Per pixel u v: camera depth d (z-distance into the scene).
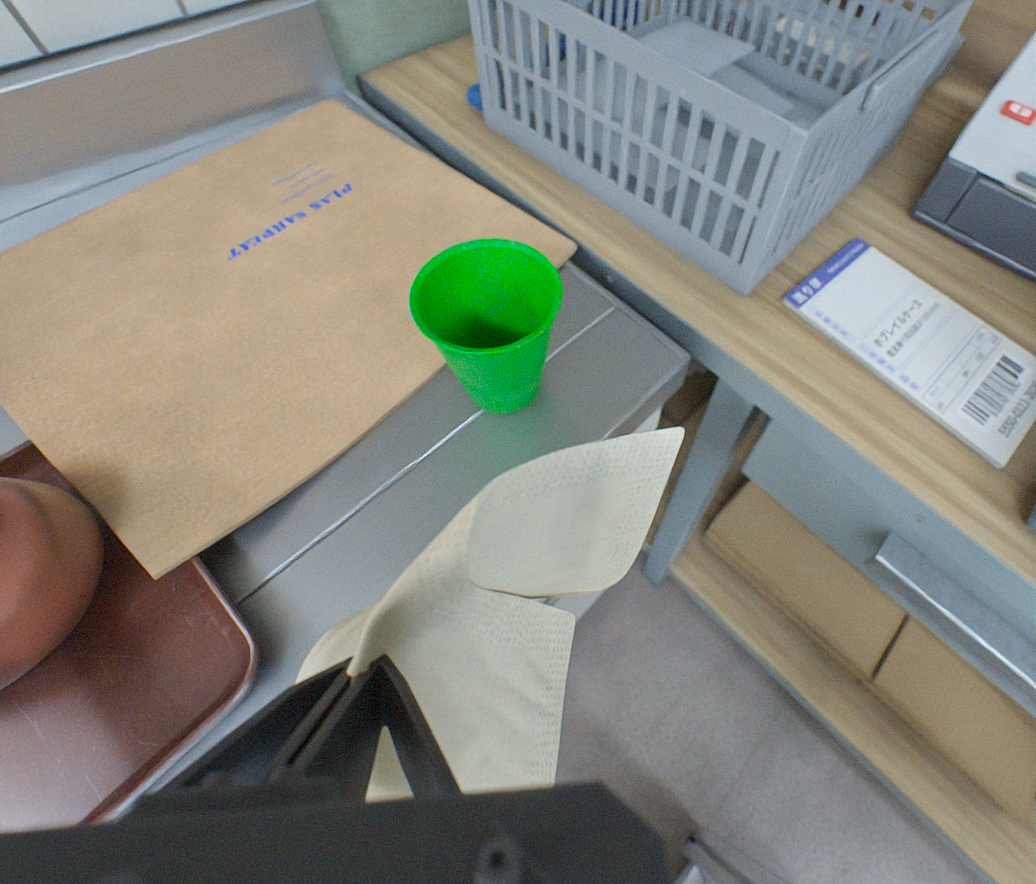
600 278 0.504
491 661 0.165
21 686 0.276
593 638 1.021
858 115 0.420
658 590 1.079
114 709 0.274
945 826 0.786
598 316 0.449
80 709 0.273
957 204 0.516
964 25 0.714
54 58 0.431
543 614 0.189
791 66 0.644
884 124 0.513
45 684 0.278
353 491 0.350
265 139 0.528
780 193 0.387
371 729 0.122
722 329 0.453
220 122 0.523
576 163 0.518
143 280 0.422
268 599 0.312
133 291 0.416
